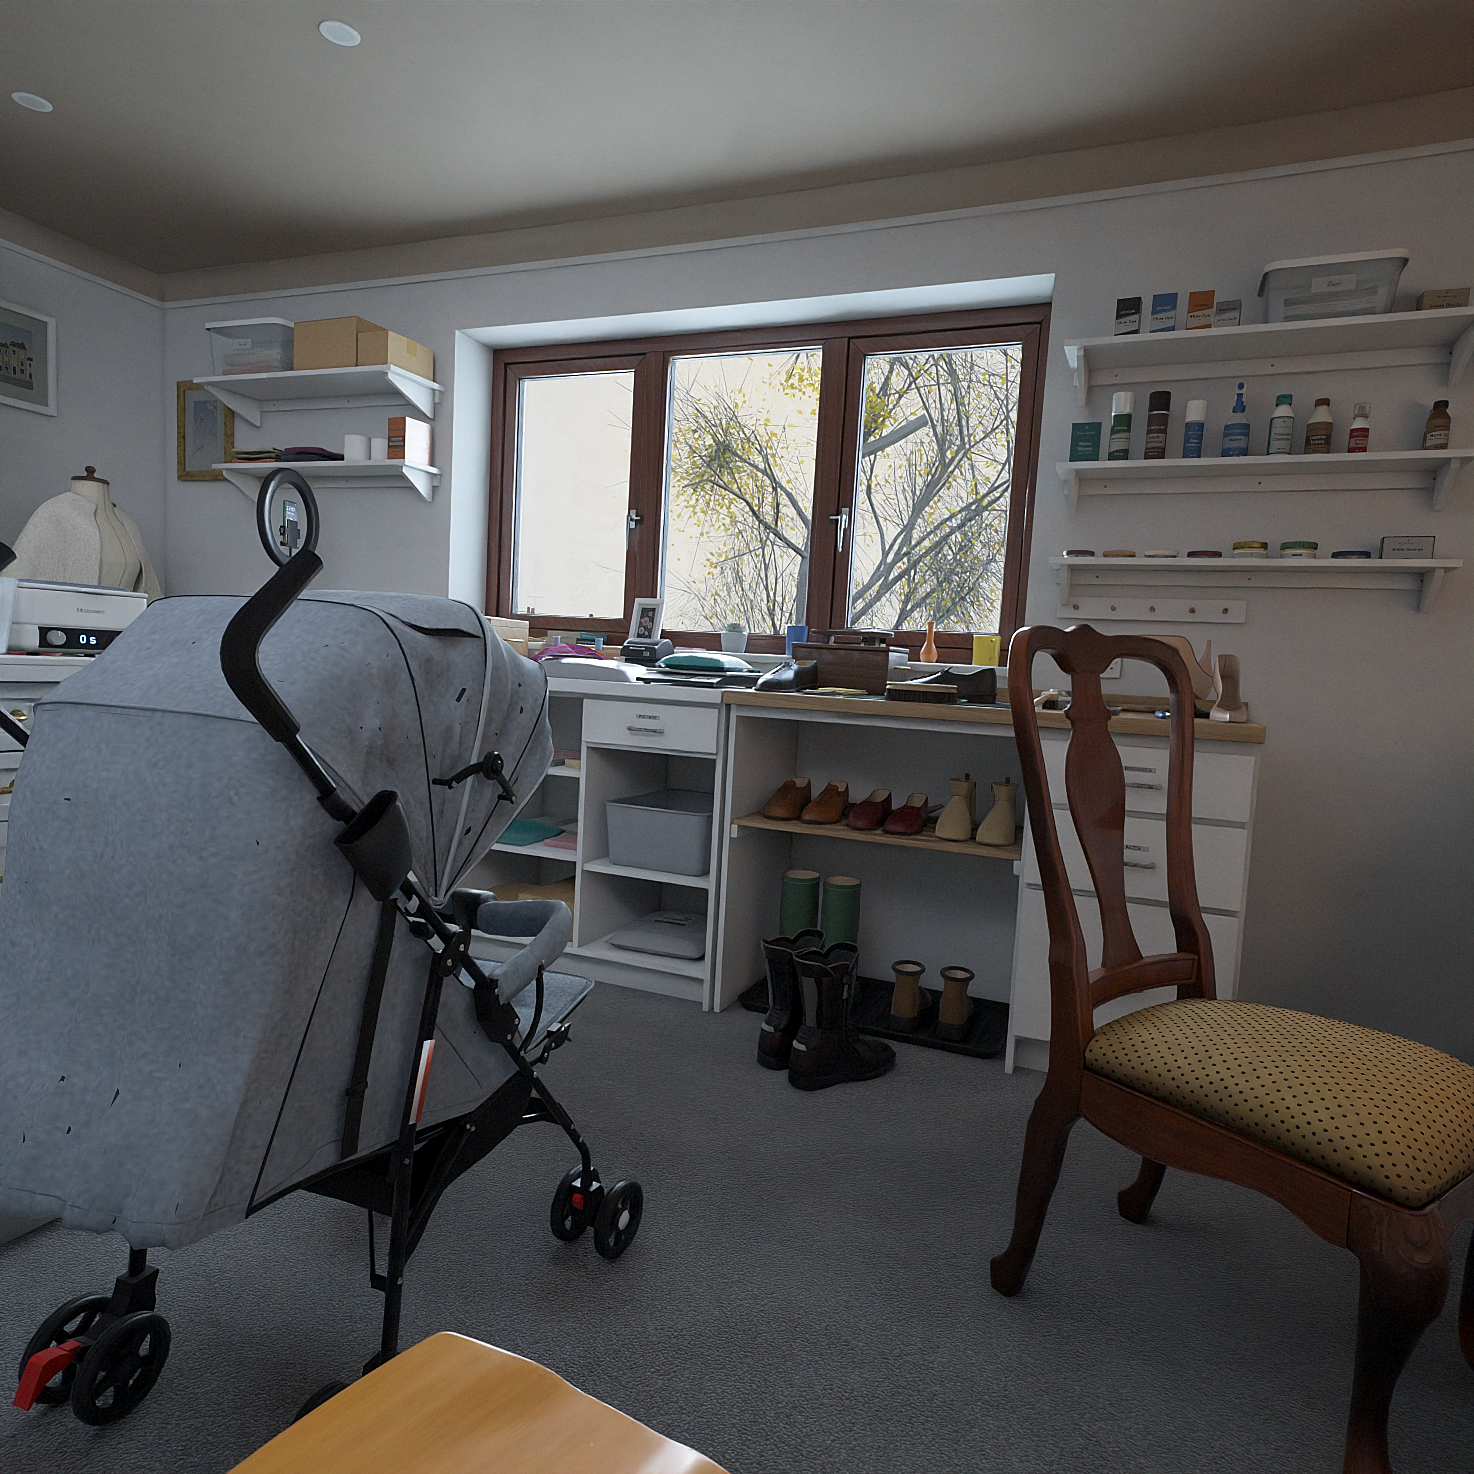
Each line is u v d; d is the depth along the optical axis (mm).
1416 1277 1109
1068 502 2775
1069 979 1484
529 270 3503
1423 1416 1391
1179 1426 1337
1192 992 1725
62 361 3853
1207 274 2686
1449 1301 1657
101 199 3418
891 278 3014
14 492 3734
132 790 1008
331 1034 1059
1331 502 2603
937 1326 1501
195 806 978
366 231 3518
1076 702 1658
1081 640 1675
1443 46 2239
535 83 2546
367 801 1053
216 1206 940
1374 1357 1161
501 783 1232
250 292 3998
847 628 3361
